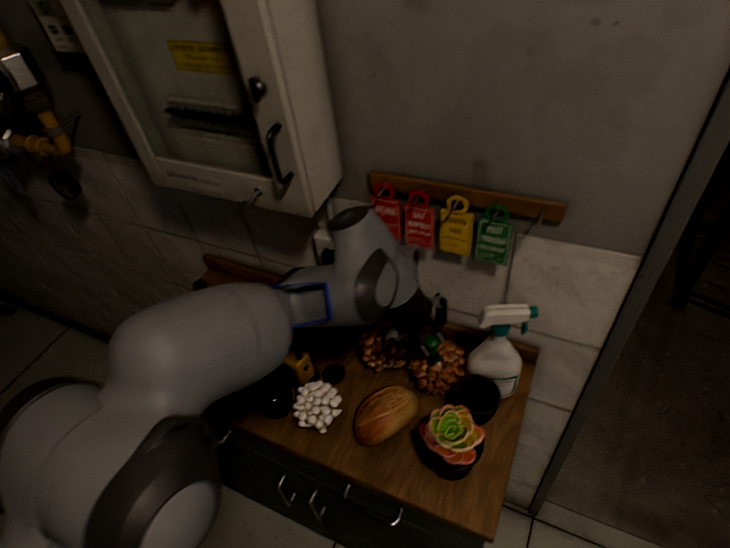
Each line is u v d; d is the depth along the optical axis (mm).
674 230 686
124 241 1542
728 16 502
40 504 348
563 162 697
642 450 1733
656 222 699
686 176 626
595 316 879
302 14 666
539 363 1049
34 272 2203
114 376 394
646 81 577
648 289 777
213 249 1326
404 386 1037
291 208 835
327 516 1329
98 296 2044
